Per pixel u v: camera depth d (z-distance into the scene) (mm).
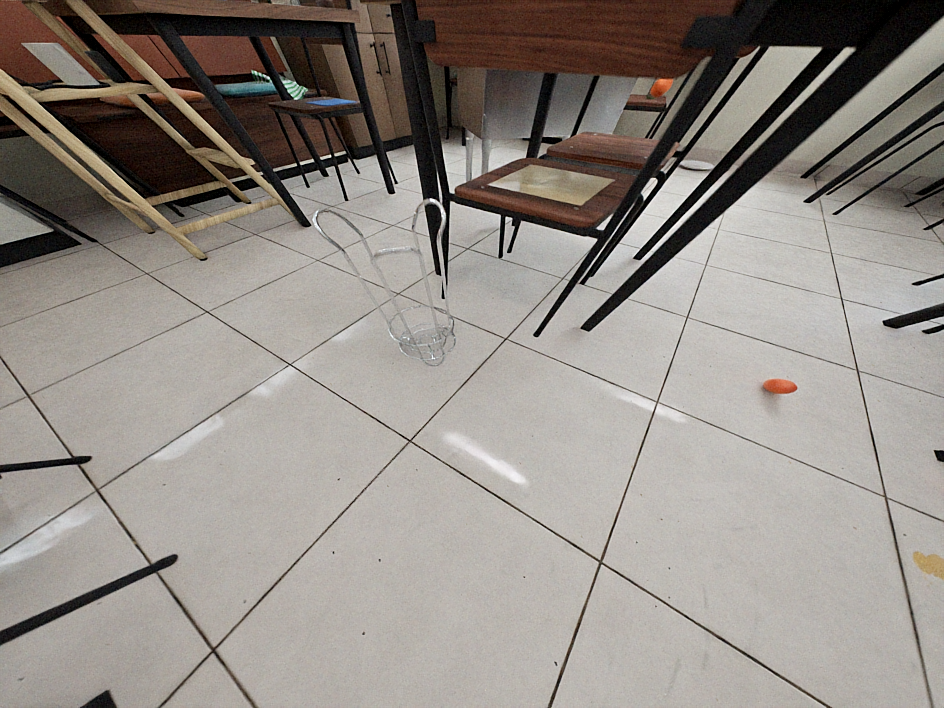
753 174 348
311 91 1493
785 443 607
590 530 496
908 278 1039
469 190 536
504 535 489
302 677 379
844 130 1608
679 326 852
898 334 838
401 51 439
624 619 420
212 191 1453
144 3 607
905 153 1570
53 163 1196
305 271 1032
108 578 446
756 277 1034
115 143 1107
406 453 584
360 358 755
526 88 1006
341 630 409
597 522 504
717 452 592
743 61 1580
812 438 615
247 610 423
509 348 785
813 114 286
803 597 438
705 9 217
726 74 1593
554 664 389
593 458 581
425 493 533
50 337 796
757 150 330
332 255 1109
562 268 1062
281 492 532
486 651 397
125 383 694
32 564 457
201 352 764
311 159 1716
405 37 419
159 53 1199
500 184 558
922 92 1390
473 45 315
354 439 603
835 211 1446
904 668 390
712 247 1181
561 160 762
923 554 477
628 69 270
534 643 402
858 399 683
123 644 398
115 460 569
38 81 1030
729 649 400
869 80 254
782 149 318
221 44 1315
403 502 523
